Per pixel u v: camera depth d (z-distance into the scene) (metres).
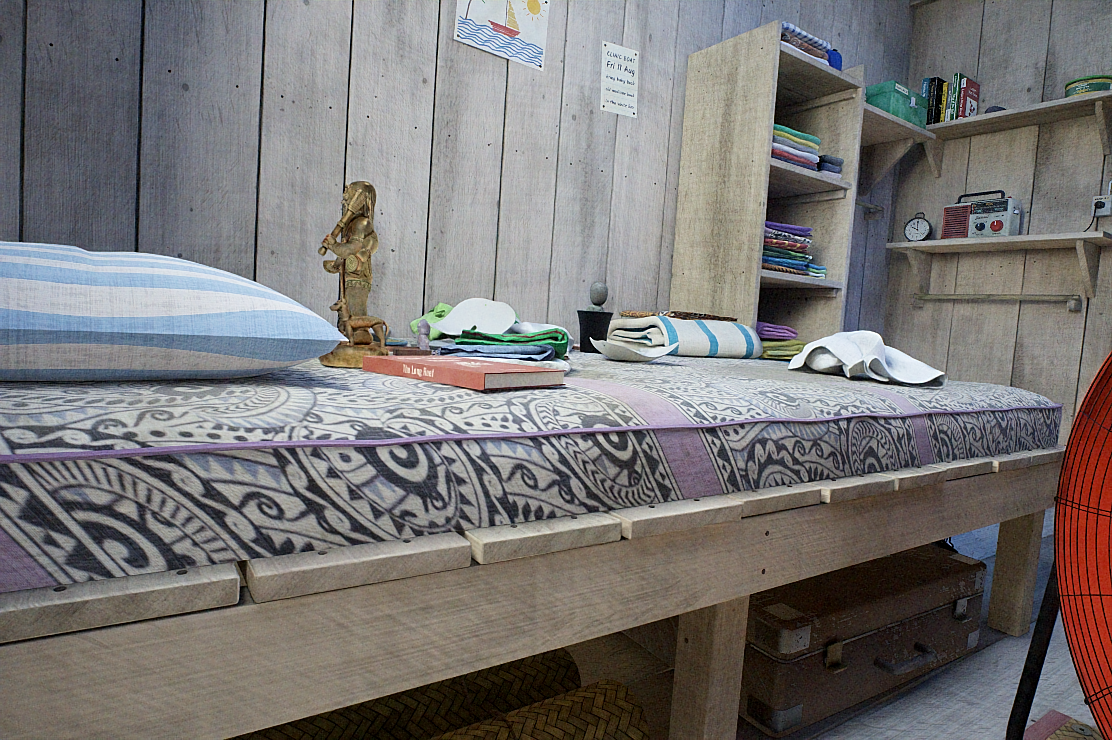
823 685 1.025
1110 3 2.511
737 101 2.149
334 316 1.730
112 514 0.425
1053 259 2.667
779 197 2.562
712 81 2.240
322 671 0.489
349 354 0.772
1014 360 2.782
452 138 1.872
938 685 1.163
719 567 0.736
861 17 2.906
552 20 2.013
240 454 0.466
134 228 1.464
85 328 0.472
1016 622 1.379
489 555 0.556
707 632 0.813
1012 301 2.792
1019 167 2.773
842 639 1.040
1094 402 0.819
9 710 0.383
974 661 1.260
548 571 0.600
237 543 0.470
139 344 0.497
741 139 2.133
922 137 2.805
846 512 0.873
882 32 3.008
